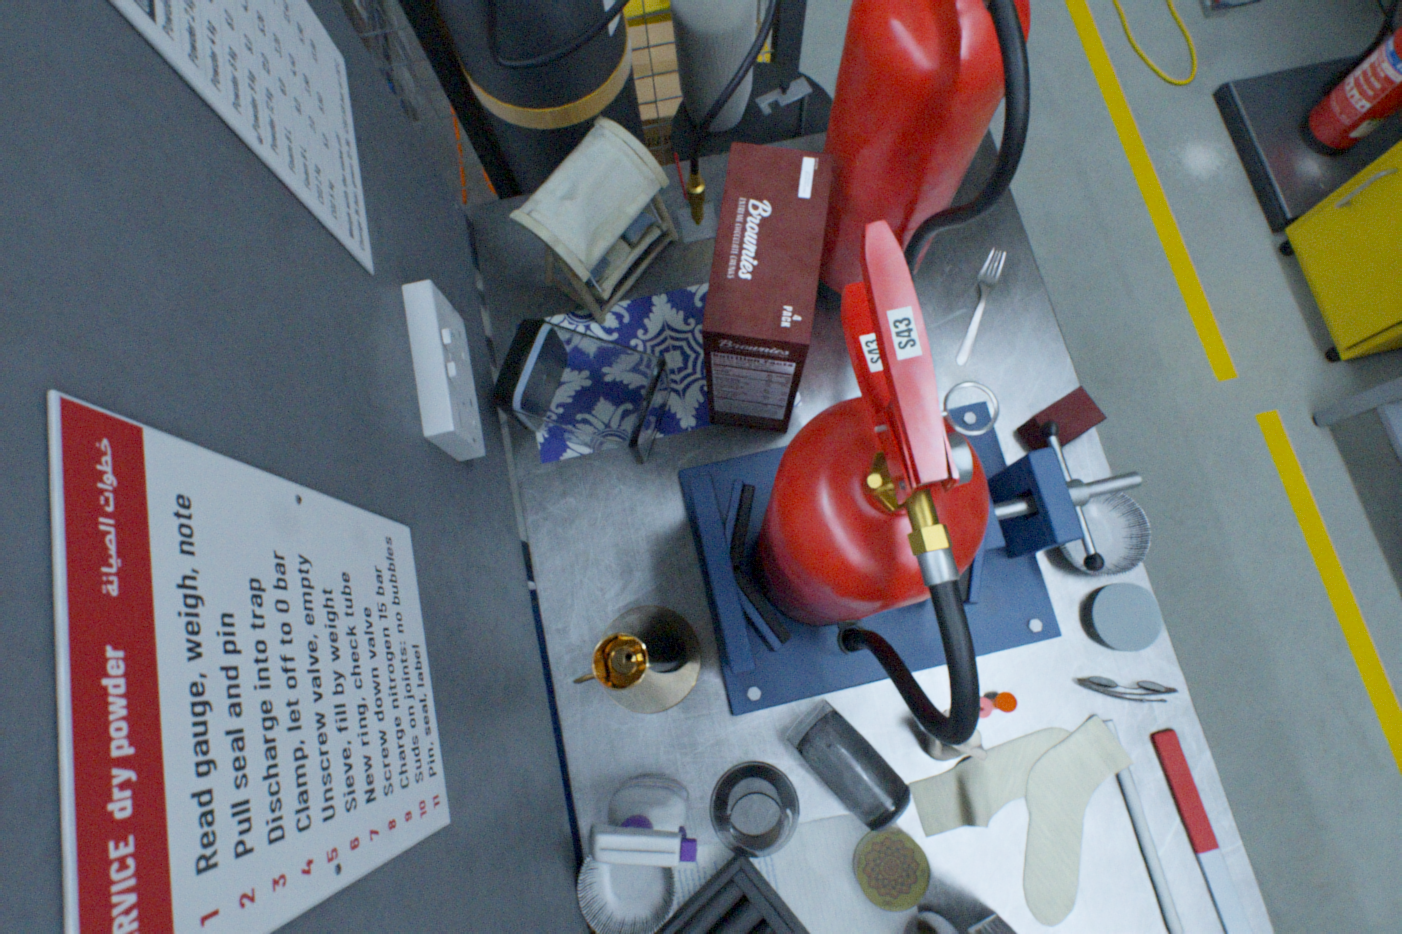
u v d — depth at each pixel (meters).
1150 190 1.969
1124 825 0.842
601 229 0.863
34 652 0.237
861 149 0.697
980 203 0.604
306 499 0.417
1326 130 1.867
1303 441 1.818
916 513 0.426
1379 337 1.692
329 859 0.362
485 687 0.652
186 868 0.274
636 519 0.921
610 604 0.899
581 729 0.867
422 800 0.475
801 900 0.826
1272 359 1.865
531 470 0.936
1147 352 1.871
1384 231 1.614
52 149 0.292
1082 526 0.801
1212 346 1.872
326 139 0.564
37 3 0.302
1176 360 1.866
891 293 0.393
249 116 0.452
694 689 0.877
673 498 0.927
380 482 0.529
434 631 0.566
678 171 0.938
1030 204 1.963
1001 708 0.851
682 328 0.976
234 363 0.383
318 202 0.524
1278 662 1.704
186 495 0.319
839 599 0.518
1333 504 1.784
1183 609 1.731
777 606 0.849
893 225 0.784
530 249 1.003
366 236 0.602
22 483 0.246
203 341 0.361
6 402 0.247
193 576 0.312
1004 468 0.852
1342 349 1.791
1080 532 0.764
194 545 0.317
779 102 1.207
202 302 0.368
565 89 0.975
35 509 0.249
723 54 1.135
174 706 0.286
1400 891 1.598
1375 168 1.615
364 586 0.462
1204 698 1.687
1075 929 0.819
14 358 0.254
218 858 0.290
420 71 2.027
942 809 0.844
